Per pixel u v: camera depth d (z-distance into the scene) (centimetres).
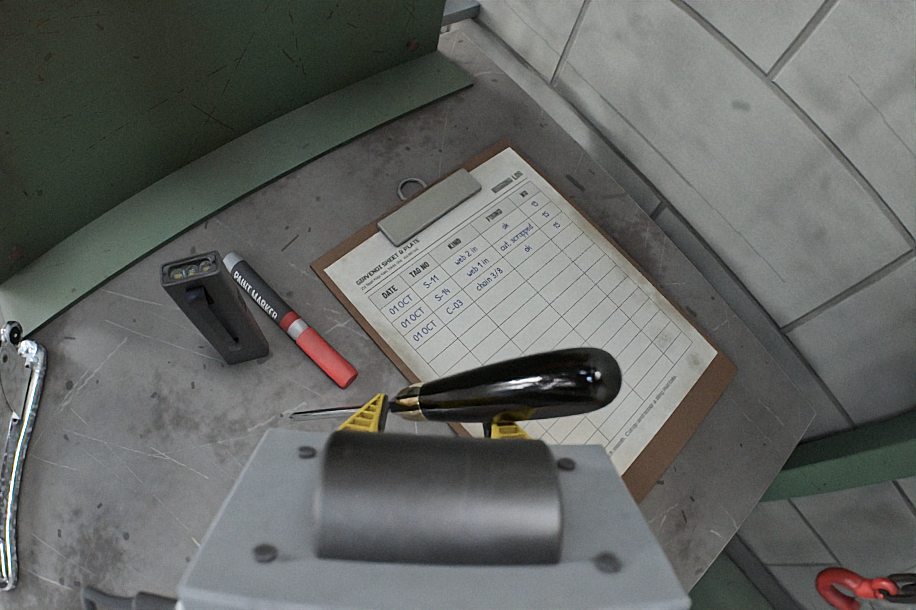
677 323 45.9
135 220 36.6
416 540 11.3
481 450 13.2
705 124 48.5
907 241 37.8
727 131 46.9
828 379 52.8
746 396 45.1
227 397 34.1
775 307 54.0
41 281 32.2
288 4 34.4
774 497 61.6
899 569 56.4
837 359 50.5
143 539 28.3
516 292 43.1
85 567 26.0
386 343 38.6
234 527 11.3
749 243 52.4
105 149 31.6
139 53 28.0
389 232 41.6
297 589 9.9
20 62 21.0
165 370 33.4
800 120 40.3
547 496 12.3
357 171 44.5
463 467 12.5
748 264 54.0
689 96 48.0
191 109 35.6
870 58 32.4
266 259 39.1
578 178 50.4
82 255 34.1
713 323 47.4
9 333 26.8
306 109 45.2
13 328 27.3
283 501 12.8
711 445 42.2
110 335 33.1
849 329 47.4
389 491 11.7
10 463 26.0
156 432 31.5
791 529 72.2
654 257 48.8
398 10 43.4
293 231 40.6
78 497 27.8
